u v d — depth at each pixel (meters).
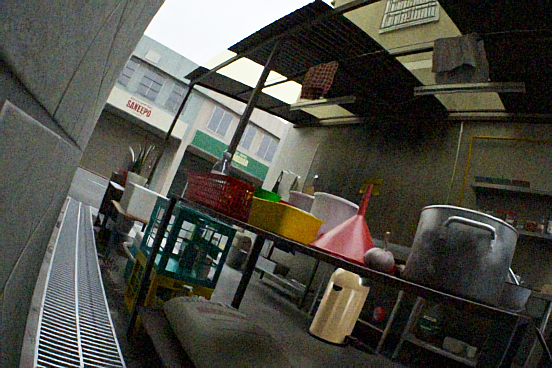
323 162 4.649
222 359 0.778
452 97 3.218
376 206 3.608
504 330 0.247
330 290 2.341
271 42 2.604
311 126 5.179
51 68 0.194
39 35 0.124
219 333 0.860
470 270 0.380
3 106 0.123
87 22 0.229
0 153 0.145
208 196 1.033
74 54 0.256
